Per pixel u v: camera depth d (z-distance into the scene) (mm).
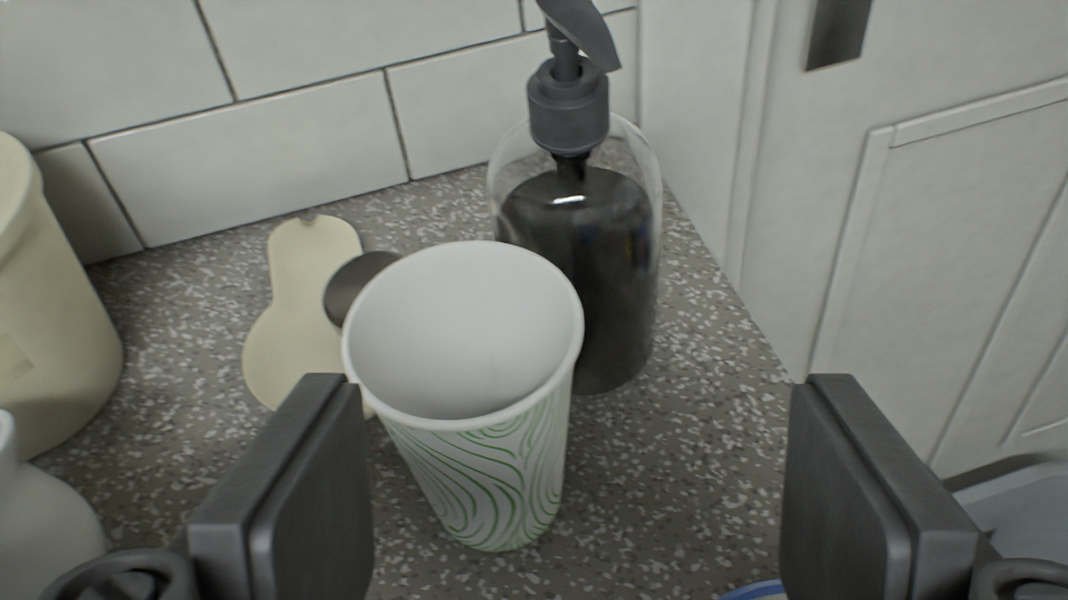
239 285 461
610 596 332
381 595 339
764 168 643
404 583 342
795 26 559
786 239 709
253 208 484
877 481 87
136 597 75
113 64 404
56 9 380
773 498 354
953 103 655
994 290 866
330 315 391
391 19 430
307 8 414
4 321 345
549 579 338
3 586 285
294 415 102
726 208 591
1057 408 1122
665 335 415
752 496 355
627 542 346
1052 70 663
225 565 80
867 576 85
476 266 316
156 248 486
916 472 87
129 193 454
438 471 291
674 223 466
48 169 431
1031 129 705
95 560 78
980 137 693
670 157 542
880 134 646
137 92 417
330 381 111
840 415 100
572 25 270
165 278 469
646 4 461
